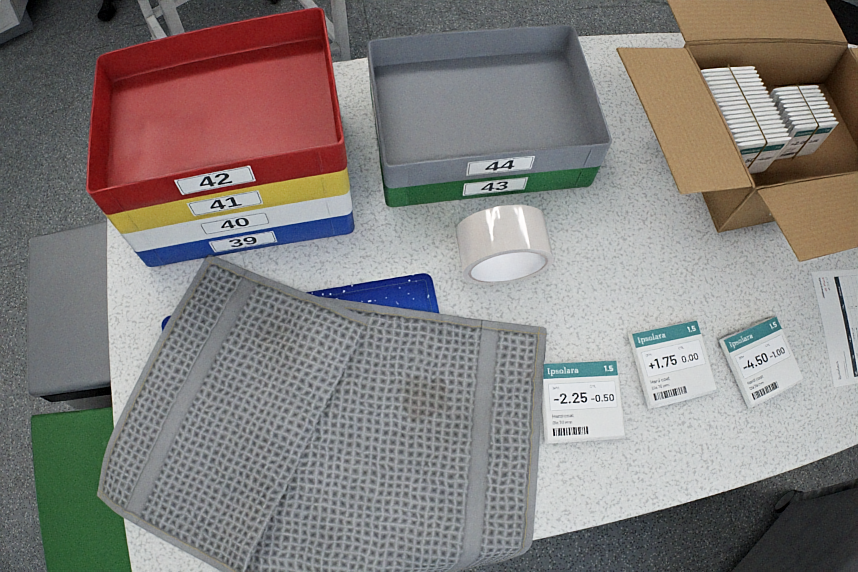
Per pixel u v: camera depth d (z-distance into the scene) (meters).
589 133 0.779
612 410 0.717
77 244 1.099
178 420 0.705
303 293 0.753
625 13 2.002
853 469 1.549
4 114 1.843
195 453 0.696
